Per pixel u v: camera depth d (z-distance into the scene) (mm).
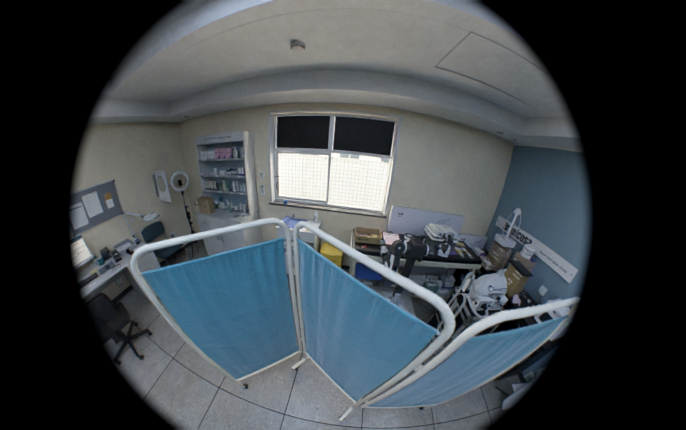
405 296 1610
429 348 319
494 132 1385
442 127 1632
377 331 462
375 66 1055
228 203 2394
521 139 1176
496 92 824
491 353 305
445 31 465
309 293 740
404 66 962
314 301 734
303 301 812
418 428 669
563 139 606
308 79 1271
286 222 2200
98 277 783
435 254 1192
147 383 616
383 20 515
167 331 1184
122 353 698
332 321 651
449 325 272
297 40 753
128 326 987
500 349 287
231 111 1915
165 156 1966
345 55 938
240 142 2067
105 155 982
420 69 943
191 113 1688
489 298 966
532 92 557
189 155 2291
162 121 1697
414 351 359
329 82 1263
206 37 545
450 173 1835
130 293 1380
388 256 1397
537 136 873
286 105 1817
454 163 1773
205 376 934
